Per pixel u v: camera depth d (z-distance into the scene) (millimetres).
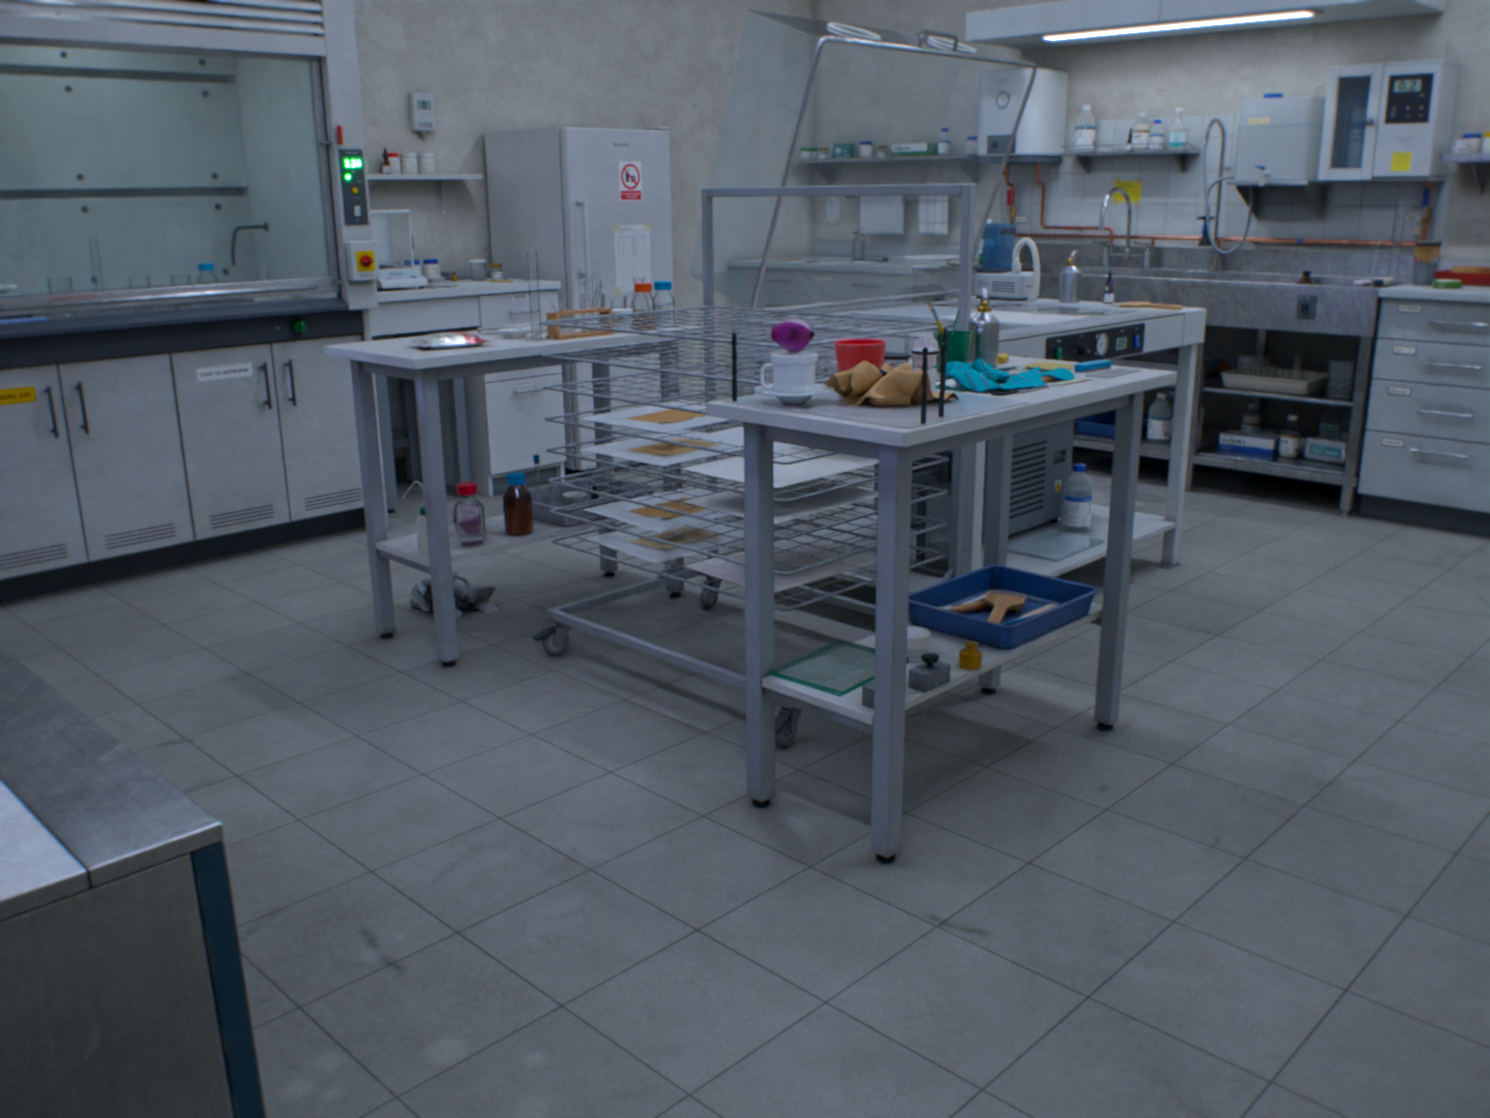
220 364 4311
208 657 3532
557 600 4007
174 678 3377
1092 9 5449
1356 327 4731
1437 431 4631
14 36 3590
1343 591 4010
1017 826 2541
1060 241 6343
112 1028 687
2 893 638
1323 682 3265
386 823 2579
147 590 4153
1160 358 5840
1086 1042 1885
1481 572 4194
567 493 4007
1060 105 6118
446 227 5702
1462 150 4832
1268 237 5607
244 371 4377
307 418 4581
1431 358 4593
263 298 4521
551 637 3492
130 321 3987
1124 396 2738
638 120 6372
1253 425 5478
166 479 4252
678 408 2946
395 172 5365
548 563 4415
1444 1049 1850
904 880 2346
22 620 3862
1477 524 4653
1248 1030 1905
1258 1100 1754
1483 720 3014
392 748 2934
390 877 2372
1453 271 4875
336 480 4713
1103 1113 1736
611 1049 1884
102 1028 683
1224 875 2345
